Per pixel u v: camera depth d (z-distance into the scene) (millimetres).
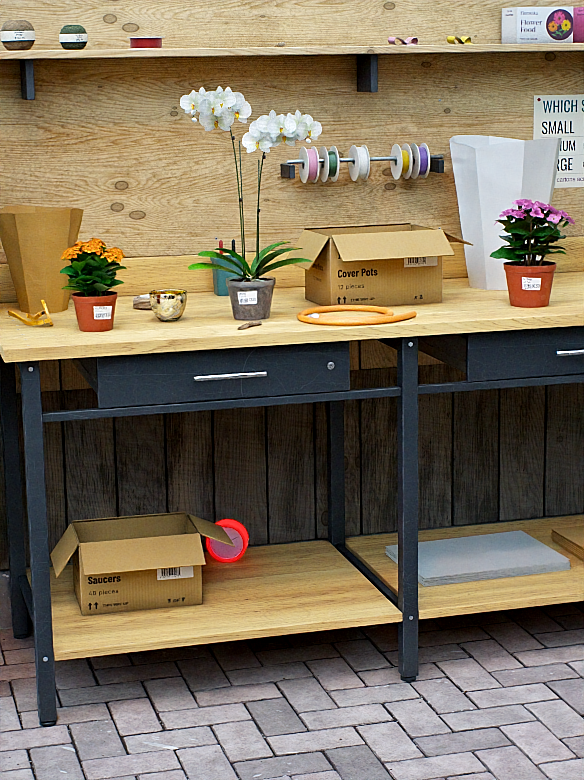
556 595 3969
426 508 4596
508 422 4616
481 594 3985
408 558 3837
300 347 3667
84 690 3881
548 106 4442
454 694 3819
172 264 4216
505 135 4424
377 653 4092
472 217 4181
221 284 4166
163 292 3811
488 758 3467
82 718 3716
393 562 4252
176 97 4157
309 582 4099
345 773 3406
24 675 3985
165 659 4076
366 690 3853
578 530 4390
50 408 4240
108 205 4163
